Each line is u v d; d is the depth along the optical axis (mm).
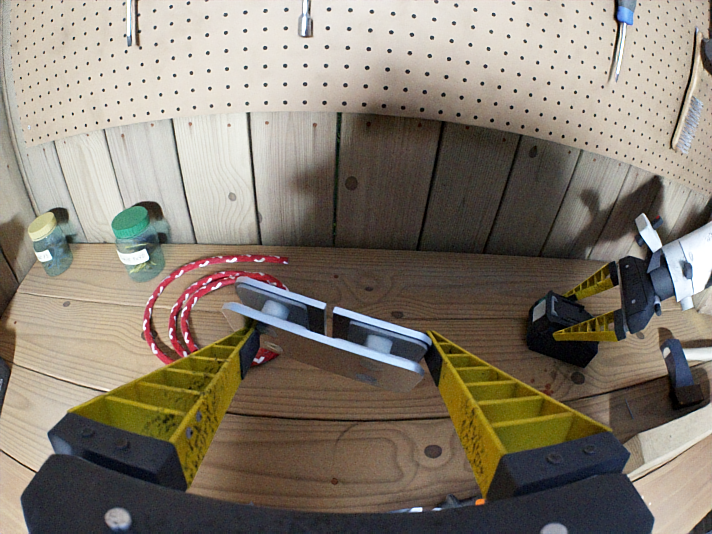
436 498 309
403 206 557
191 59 362
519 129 438
